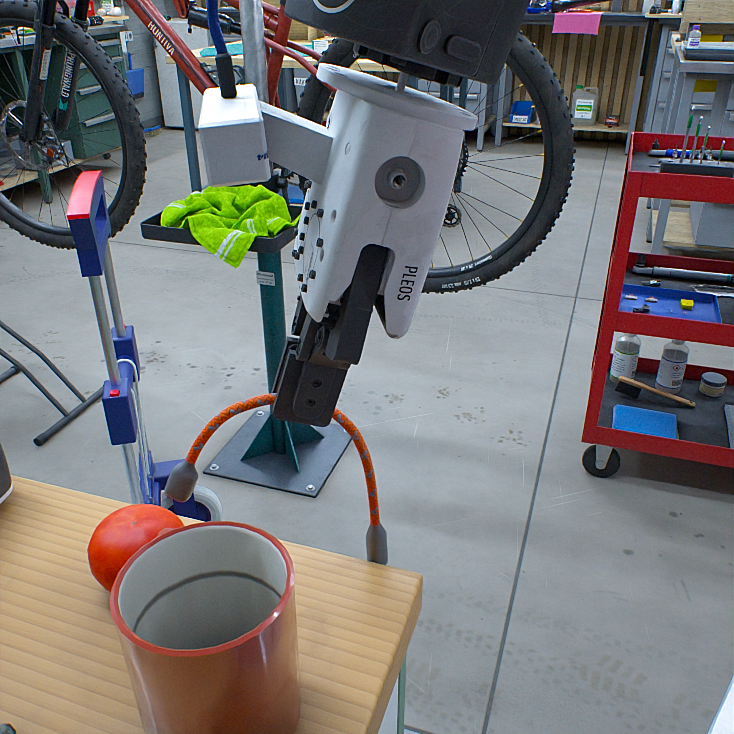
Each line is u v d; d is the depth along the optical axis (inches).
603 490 76.41
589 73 216.55
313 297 12.57
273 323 73.68
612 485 77.13
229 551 14.31
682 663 57.54
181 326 111.66
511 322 112.15
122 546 16.20
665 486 76.92
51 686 15.23
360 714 14.62
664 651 58.55
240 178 11.35
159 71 235.28
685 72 115.01
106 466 80.62
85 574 18.02
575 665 57.44
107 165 201.56
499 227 152.31
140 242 145.54
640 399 82.22
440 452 82.52
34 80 79.75
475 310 116.10
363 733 14.29
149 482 58.69
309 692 15.07
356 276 12.45
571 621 61.27
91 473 79.53
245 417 89.15
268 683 12.53
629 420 77.43
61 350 104.96
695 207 129.11
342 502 74.98
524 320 112.74
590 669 57.11
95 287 44.92
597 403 72.73
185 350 104.71
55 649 16.05
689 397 82.52
